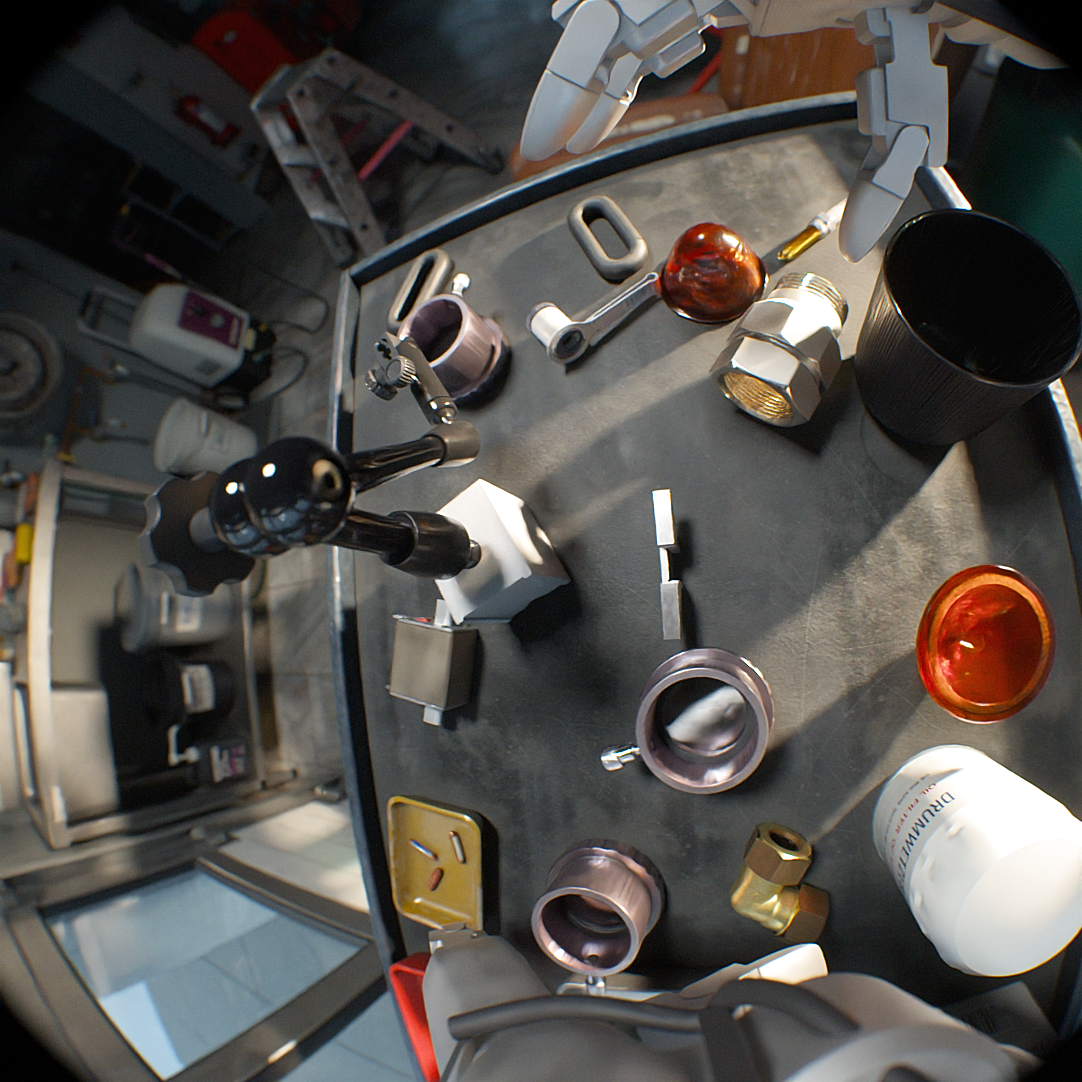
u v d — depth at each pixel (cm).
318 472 10.8
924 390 15.1
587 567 26.6
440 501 31.1
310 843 95.2
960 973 14.8
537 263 30.7
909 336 13.6
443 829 27.7
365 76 93.2
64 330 116.5
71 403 121.6
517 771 26.7
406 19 220.2
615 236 28.5
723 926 20.8
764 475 23.3
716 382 22.1
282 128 111.5
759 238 24.6
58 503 114.7
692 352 25.6
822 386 19.6
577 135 15.2
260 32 151.8
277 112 106.1
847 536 21.3
